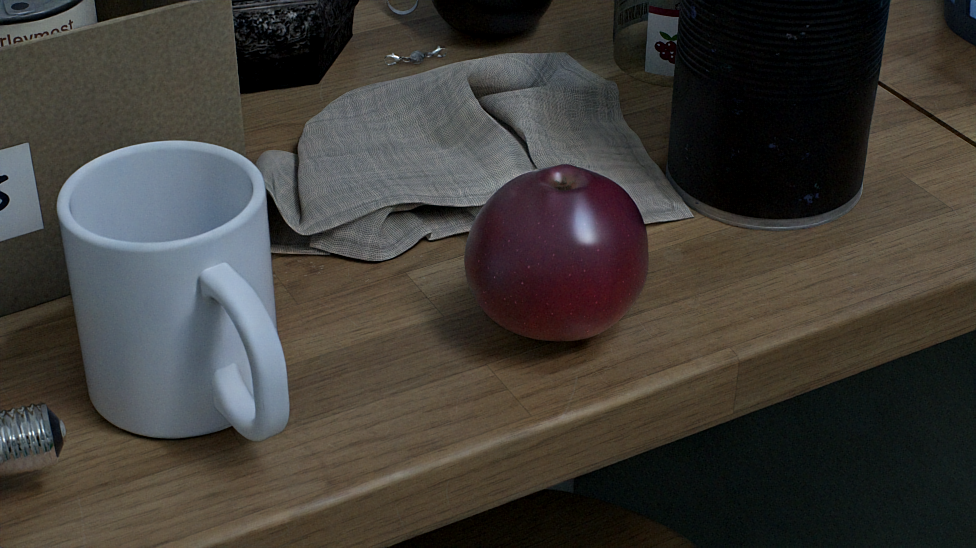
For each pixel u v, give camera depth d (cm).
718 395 72.7
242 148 77.0
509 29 95.6
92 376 67.2
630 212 69.6
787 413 111.5
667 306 75.2
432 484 66.7
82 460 66.3
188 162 68.5
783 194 79.2
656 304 75.3
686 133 80.6
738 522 121.6
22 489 64.9
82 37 69.6
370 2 101.7
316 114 89.9
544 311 68.6
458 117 84.4
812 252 78.9
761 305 75.3
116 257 62.2
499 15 94.4
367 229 78.0
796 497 113.4
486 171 82.0
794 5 73.7
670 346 72.7
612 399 69.7
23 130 70.3
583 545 97.9
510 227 68.7
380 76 93.6
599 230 68.1
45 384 70.4
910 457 100.4
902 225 80.9
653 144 87.3
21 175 71.2
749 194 79.5
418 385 70.4
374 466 66.1
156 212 69.8
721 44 76.2
